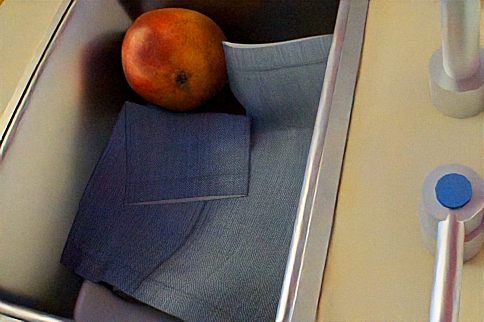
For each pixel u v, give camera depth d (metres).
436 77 0.303
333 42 0.378
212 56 0.523
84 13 0.513
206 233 0.522
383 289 0.283
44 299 0.479
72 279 0.520
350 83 0.353
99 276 0.518
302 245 0.309
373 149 0.326
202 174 0.552
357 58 0.361
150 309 0.503
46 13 0.511
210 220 0.528
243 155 0.547
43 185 0.476
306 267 0.299
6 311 0.344
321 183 0.323
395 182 0.311
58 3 0.513
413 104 0.333
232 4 0.563
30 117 0.454
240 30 0.605
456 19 0.253
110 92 0.568
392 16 0.374
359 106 0.344
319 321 0.284
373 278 0.287
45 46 0.478
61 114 0.495
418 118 0.327
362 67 0.358
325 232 0.306
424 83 0.339
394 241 0.294
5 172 0.428
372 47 0.364
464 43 0.269
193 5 0.575
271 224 0.507
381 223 0.301
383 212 0.304
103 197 0.555
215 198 0.535
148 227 0.539
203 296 0.449
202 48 0.513
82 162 0.530
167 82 0.511
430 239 0.260
